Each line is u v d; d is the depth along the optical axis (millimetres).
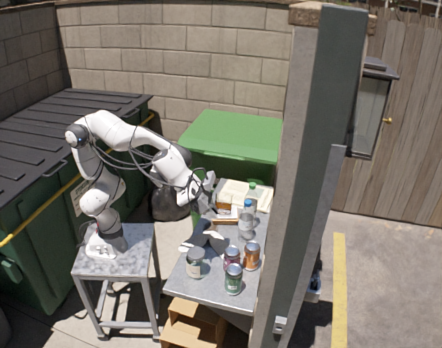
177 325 1665
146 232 1704
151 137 1203
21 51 2219
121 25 2402
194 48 2362
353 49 498
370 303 2094
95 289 2108
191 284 1202
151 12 2291
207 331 1644
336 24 485
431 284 2218
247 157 1828
